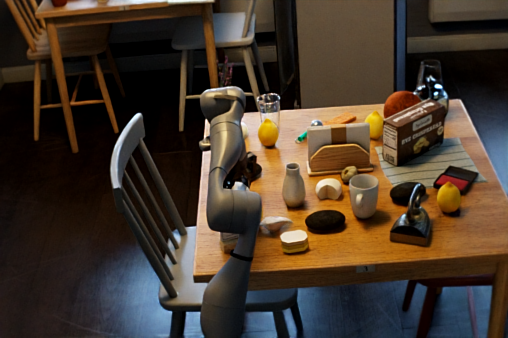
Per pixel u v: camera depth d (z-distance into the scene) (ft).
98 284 10.267
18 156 13.211
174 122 13.807
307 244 6.553
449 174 7.318
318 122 7.749
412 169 7.456
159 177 8.172
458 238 6.533
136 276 10.359
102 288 10.194
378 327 9.254
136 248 10.866
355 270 6.390
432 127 7.595
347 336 9.170
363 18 11.325
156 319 9.639
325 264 6.384
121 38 15.036
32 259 10.799
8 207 11.927
